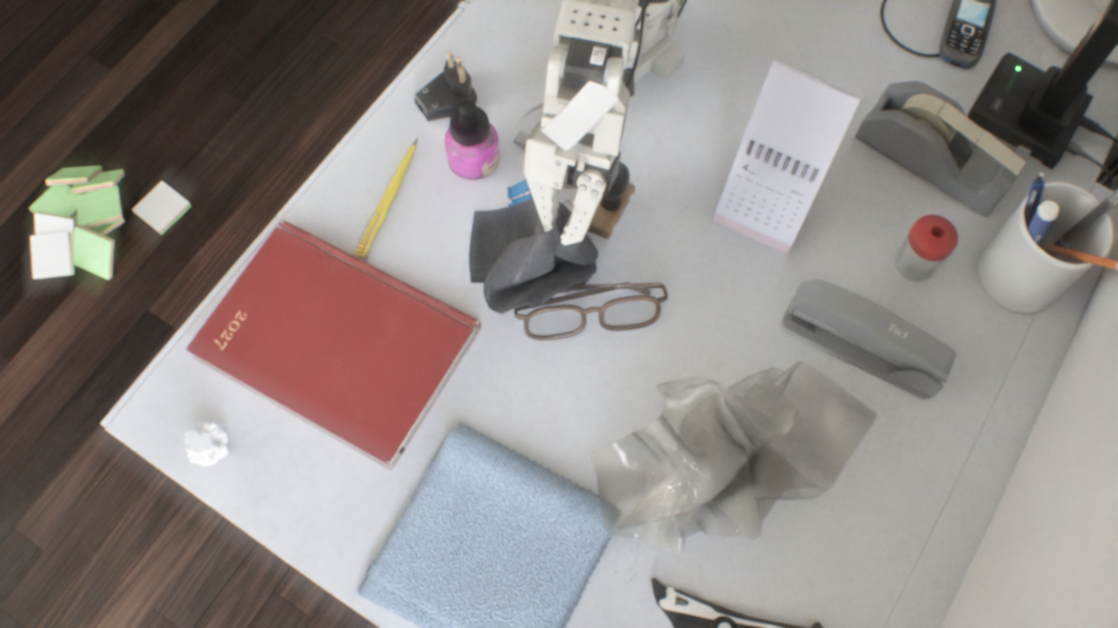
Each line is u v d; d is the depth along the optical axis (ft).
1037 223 2.590
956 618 2.475
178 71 6.252
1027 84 3.184
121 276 5.673
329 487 2.683
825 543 2.647
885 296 2.941
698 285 2.943
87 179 5.725
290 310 2.815
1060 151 3.085
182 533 5.097
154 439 2.725
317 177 3.071
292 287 2.844
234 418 2.754
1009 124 3.119
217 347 2.767
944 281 2.964
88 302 5.605
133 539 5.078
